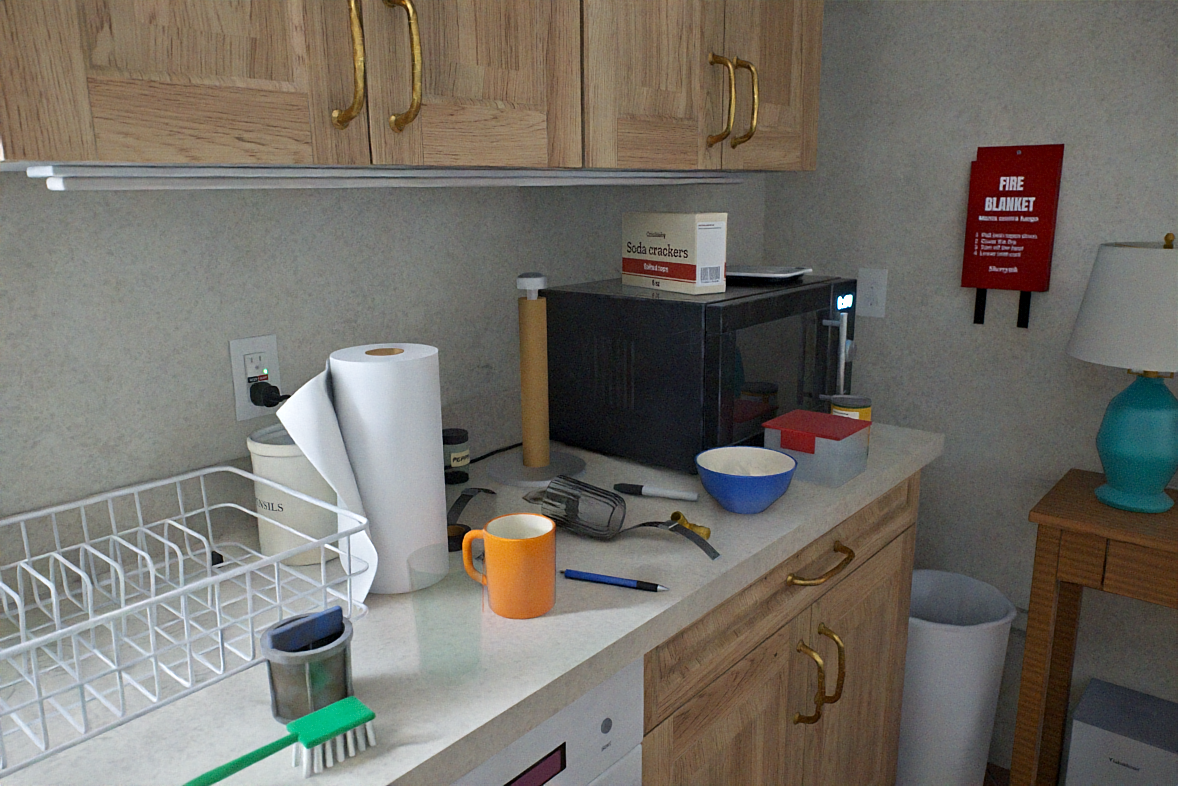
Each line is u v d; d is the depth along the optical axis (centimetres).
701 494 134.9
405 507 100.9
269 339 123.6
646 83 128.4
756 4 148.4
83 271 104.4
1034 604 165.9
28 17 68.5
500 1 105.0
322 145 89.5
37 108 69.8
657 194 189.0
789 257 222.3
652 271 152.0
